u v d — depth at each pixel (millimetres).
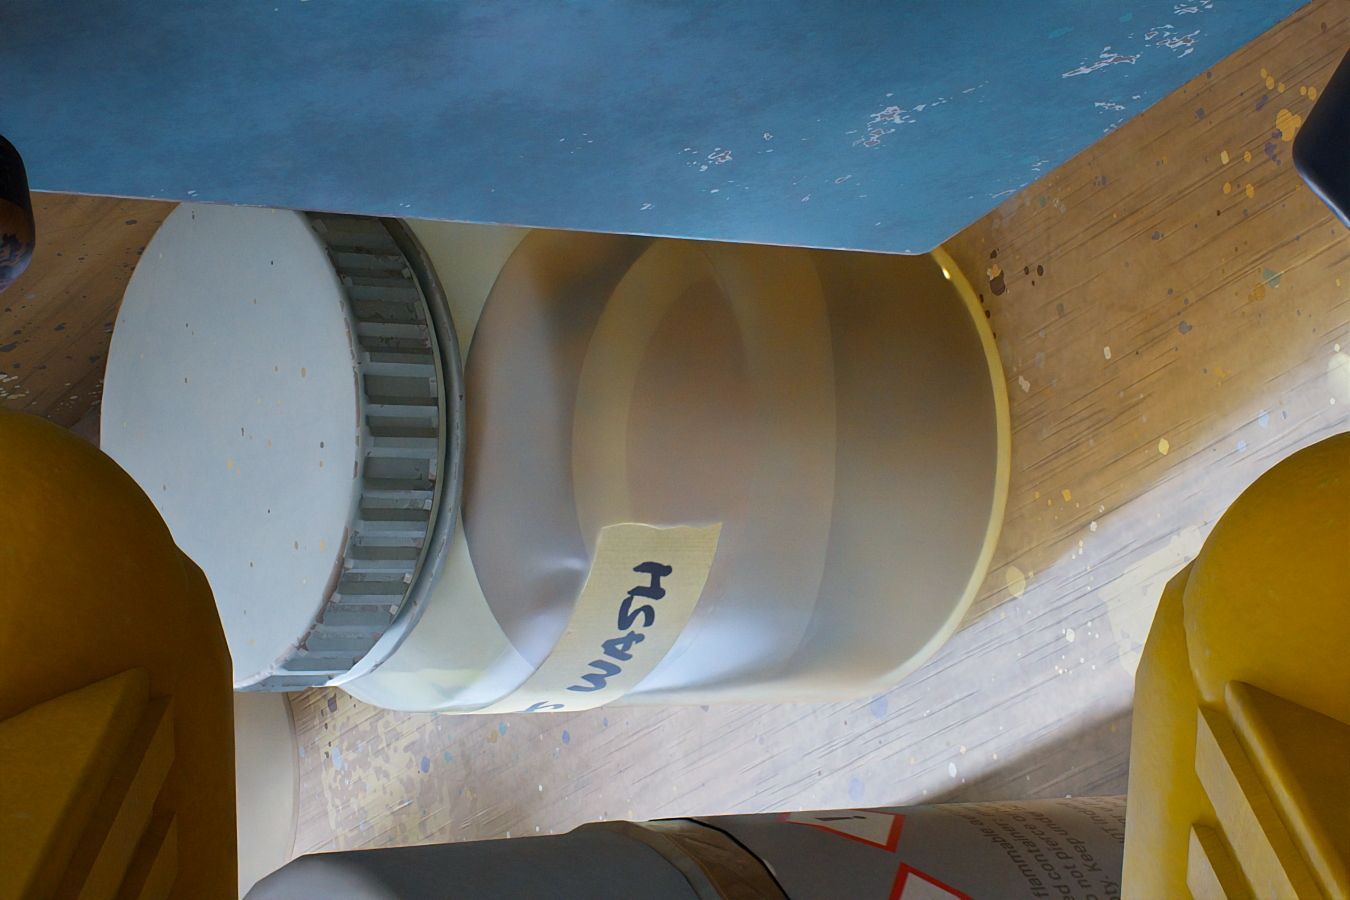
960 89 459
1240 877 142
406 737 798
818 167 473
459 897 455
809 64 441
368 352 567
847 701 682
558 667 605
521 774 764
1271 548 143
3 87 400
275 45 405
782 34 431
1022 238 647
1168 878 149
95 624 141
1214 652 144
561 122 442
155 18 392
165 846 144
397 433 569
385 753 804
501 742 769
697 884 476
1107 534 629
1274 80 601
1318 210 592
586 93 435
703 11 420
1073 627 635
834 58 441
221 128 422
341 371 569
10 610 139
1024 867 508
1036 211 645
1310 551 142
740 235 490
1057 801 537
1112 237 629
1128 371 626
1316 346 592
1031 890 504
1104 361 630
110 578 142
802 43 435
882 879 492
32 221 370
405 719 798
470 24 410
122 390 623
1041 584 641
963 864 503
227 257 597
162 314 613
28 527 140
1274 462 599
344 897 454
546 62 424
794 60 439
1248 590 143
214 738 148
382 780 805
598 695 621
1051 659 639
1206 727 144
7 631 139
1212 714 145
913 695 667
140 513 144
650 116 446
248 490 590
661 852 482
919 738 666
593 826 495
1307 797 133
